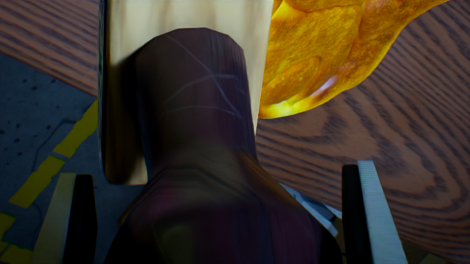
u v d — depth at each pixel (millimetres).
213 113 170
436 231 630
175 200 153
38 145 1747
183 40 177
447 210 624
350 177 164
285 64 451
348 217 157
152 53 178
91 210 164
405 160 590
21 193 1783
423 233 627
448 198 619
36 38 466
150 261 147
